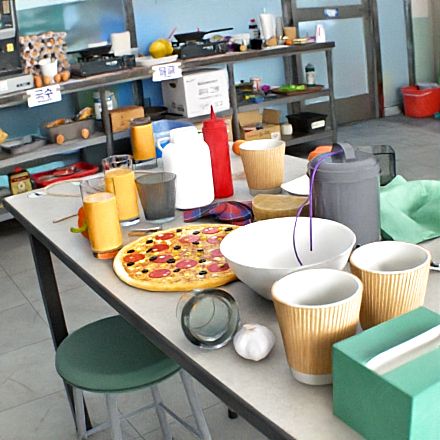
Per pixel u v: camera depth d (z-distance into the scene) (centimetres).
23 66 388.2
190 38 414.0
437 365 57.2
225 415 190.7
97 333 149.9
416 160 442.2
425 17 601.2
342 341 63.9
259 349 77.0
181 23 835.7
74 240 127.8
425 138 503.2
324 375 71.4
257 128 470.7
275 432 65.5
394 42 663.1
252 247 101.9
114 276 108.5
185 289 100.0
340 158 103.3
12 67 377.4
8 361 232.2
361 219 102.1
